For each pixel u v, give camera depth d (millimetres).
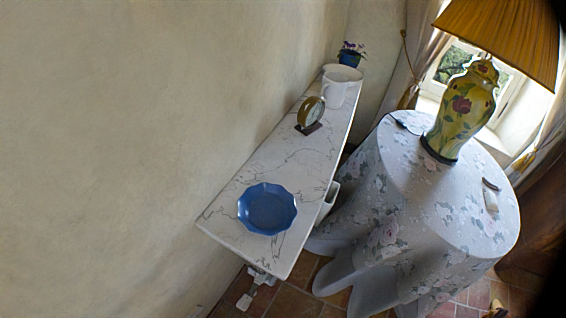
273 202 338
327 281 797
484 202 402
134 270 215
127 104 148
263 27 284
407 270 498
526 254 420
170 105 192
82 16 88
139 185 190
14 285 71
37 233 96
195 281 421
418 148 617
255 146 436
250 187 342
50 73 85
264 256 272
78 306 136
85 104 115
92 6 91
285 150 439
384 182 556
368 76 1142
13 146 74
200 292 487
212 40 206
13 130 72
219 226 310
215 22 198
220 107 271
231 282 817
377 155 631
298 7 365
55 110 96
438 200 446
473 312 501
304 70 559
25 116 78
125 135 157
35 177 92
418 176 521
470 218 377
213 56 219
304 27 437
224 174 355
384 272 661
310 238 981
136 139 169
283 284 886
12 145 73
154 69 159
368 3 871
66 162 113
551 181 386
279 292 855
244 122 350
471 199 423
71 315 126
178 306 385
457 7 302
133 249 205
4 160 69
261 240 291
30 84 75
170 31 156
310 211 326
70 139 112
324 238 871
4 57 55
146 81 157
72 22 84
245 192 335
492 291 531
